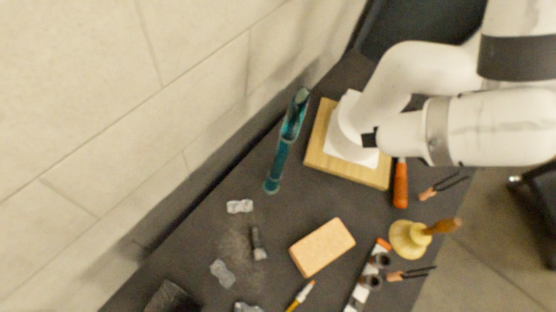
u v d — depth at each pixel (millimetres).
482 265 1659
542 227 1812
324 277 578
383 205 661
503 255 1701
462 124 285
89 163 429
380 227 637
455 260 1653
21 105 296
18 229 402
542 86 306
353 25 1057
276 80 806
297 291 561
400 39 1081
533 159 262
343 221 633
